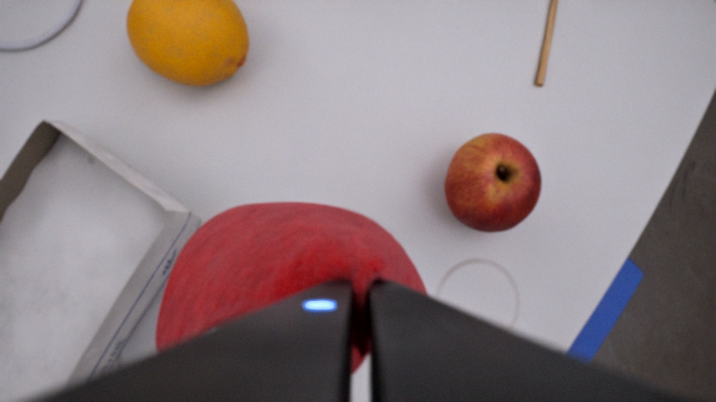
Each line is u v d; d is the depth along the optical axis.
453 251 0.383
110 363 0.320
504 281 0.385
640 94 0.433
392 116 0.392
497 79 0.411
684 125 0.437
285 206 0.198
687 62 0.451
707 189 1.292
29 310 0.301
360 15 0.401
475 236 0.387
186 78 0.331
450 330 0.062
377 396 0.055
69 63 0.360
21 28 0.358
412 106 0.396
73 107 0.356
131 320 0.313
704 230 1.269
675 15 0.459
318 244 0.122
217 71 0.334
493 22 0.419
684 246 1.250
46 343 0.297
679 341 1.206
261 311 0.074
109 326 0.282
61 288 0.302
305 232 0.135
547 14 0.430
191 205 0.359
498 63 0.413
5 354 0.291
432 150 0.392
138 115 0.363
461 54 0.409
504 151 0.330
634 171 0.419
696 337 1.216
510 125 0.406
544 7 0.431
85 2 0.369
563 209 0.402
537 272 0.390
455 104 0.401
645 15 0.451
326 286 0.102
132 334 0.338
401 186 0.384
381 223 0.378
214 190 0.363
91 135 0.355
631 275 0.719
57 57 0.359
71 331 0.302
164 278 0.337
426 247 0.380
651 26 0.450
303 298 0.086
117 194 0.322
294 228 0.145
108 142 0.356
